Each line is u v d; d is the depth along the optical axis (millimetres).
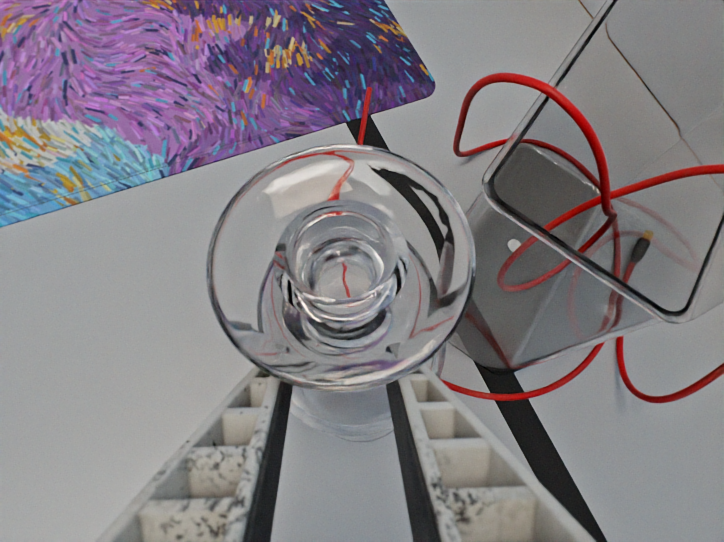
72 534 295
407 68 467
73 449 311
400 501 330
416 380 130
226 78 430
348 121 436
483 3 519
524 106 475
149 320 348
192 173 394
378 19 484
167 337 345
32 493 300
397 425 125
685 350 406
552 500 84
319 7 478
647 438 373
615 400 380
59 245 357
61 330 336
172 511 83
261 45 450
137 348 339
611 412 376
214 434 109
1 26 414
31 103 392
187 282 362
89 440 315
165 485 90
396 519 326
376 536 320
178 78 423
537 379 377
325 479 328
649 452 370
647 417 379
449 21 501
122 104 405
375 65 462
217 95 422
